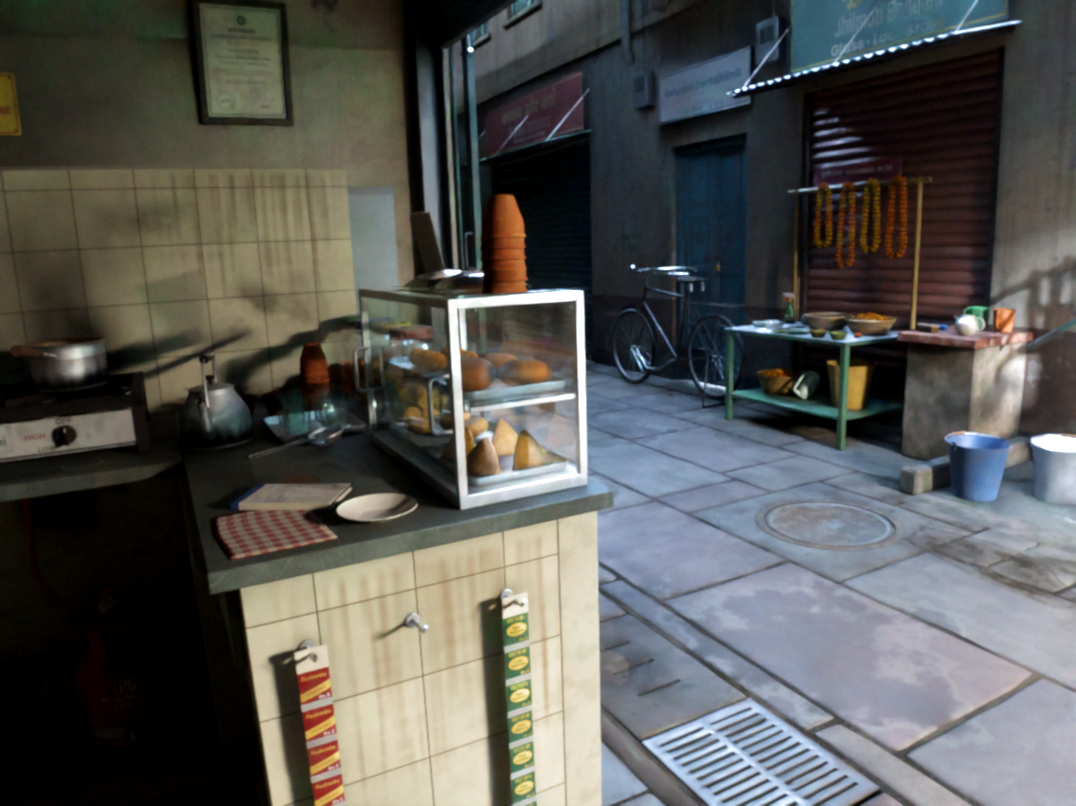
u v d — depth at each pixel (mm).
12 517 1903
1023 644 2266
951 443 3513
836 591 2690
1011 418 4113
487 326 10682
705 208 6436
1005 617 2438
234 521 1158
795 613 2543
